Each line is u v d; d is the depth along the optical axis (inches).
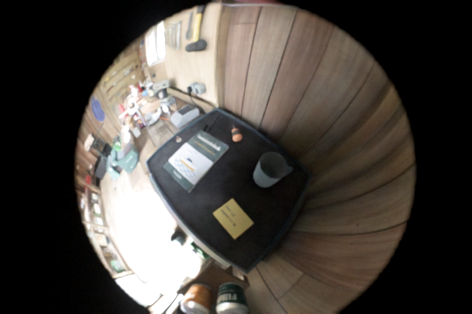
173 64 13.01
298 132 14.02
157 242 31.59
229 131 16.61
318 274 3.88
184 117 17.93
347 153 8.58
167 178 11.99
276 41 5.14
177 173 12.04
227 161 14.26
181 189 11.76
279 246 12.56
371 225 2.71
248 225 11.14
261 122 17.78
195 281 5.82
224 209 11.59
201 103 19.63
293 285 4.61
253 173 14.01
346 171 8.54
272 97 12.50
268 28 3.59
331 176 10.74
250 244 10.20
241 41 6.68
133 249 23.01
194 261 32.16
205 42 6.24
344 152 8.86
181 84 18.46
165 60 12.26
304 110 10.90
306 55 5.02
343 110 7.03
